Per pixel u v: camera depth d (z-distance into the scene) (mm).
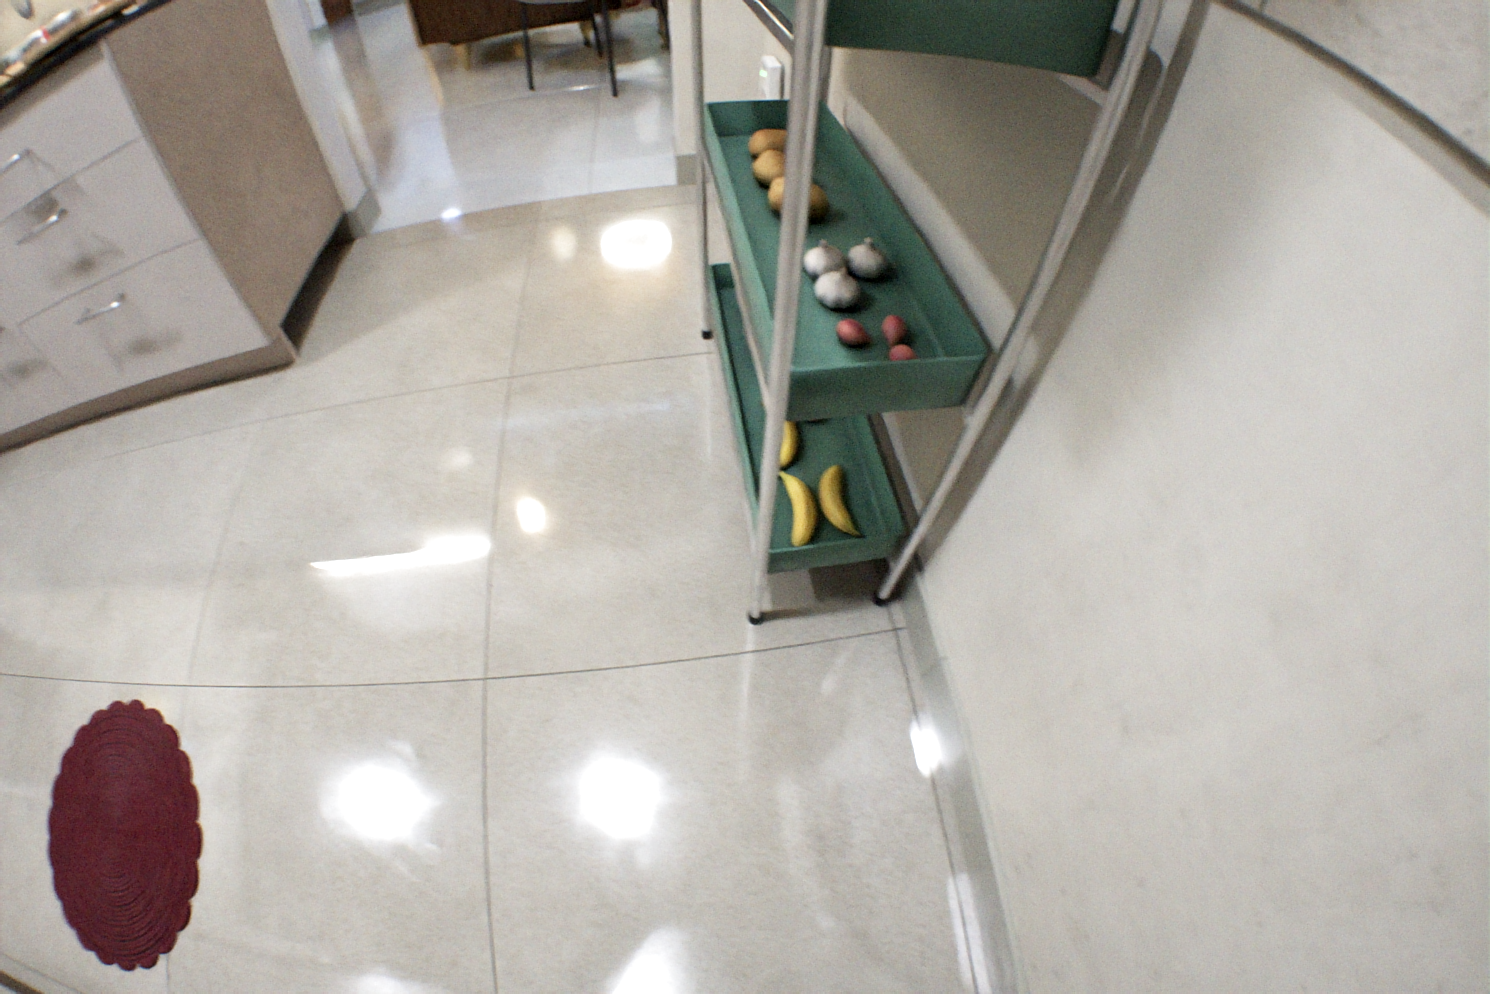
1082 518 421
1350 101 137
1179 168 260
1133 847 349
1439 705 131
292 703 743
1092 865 399
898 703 769
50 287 722
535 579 872
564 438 1022
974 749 643
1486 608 113
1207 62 210
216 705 727
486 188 1556
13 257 624
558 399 1073
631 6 2936
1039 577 491
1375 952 128
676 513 938
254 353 1109
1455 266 113
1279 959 189
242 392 1113
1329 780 189
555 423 1041
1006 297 488
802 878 645
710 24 1155
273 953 532
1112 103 253
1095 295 368
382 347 1171
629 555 896
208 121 758
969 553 631
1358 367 175
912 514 795
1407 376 149
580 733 747
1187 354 291
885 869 648
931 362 451
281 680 762
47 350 834
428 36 2073
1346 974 140
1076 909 414
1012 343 420
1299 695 218
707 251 987
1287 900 197
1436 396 135
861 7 225
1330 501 200
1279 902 203
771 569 732
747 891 637
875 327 560
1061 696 461
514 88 2088
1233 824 254
